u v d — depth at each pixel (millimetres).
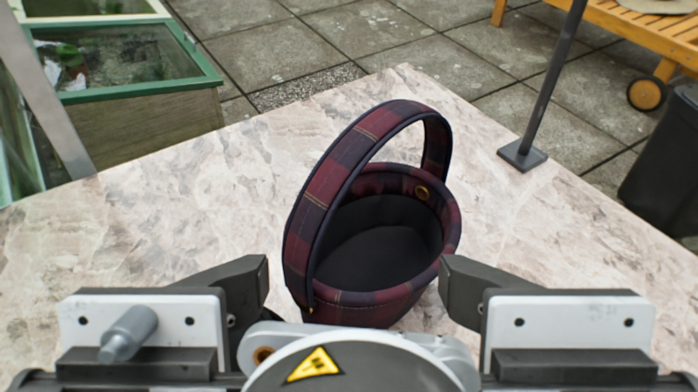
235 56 2389
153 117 1666
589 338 122
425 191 563
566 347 122
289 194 685
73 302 121
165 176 709
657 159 1485
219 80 1716
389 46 2488
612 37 2592
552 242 627
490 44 2517
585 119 2038
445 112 837
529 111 2076
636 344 122
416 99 865
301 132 790
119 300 122
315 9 2803
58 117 662
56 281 573
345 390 77
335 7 2841
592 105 2114
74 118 1513
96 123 1564
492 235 634
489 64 2363
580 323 121
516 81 2257
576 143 1918
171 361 117
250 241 621
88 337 123
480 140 781
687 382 115
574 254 613
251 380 97
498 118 2036
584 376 115
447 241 484
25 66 599
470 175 719
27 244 613
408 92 881
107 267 589
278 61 2358
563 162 1833
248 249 612
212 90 1730
